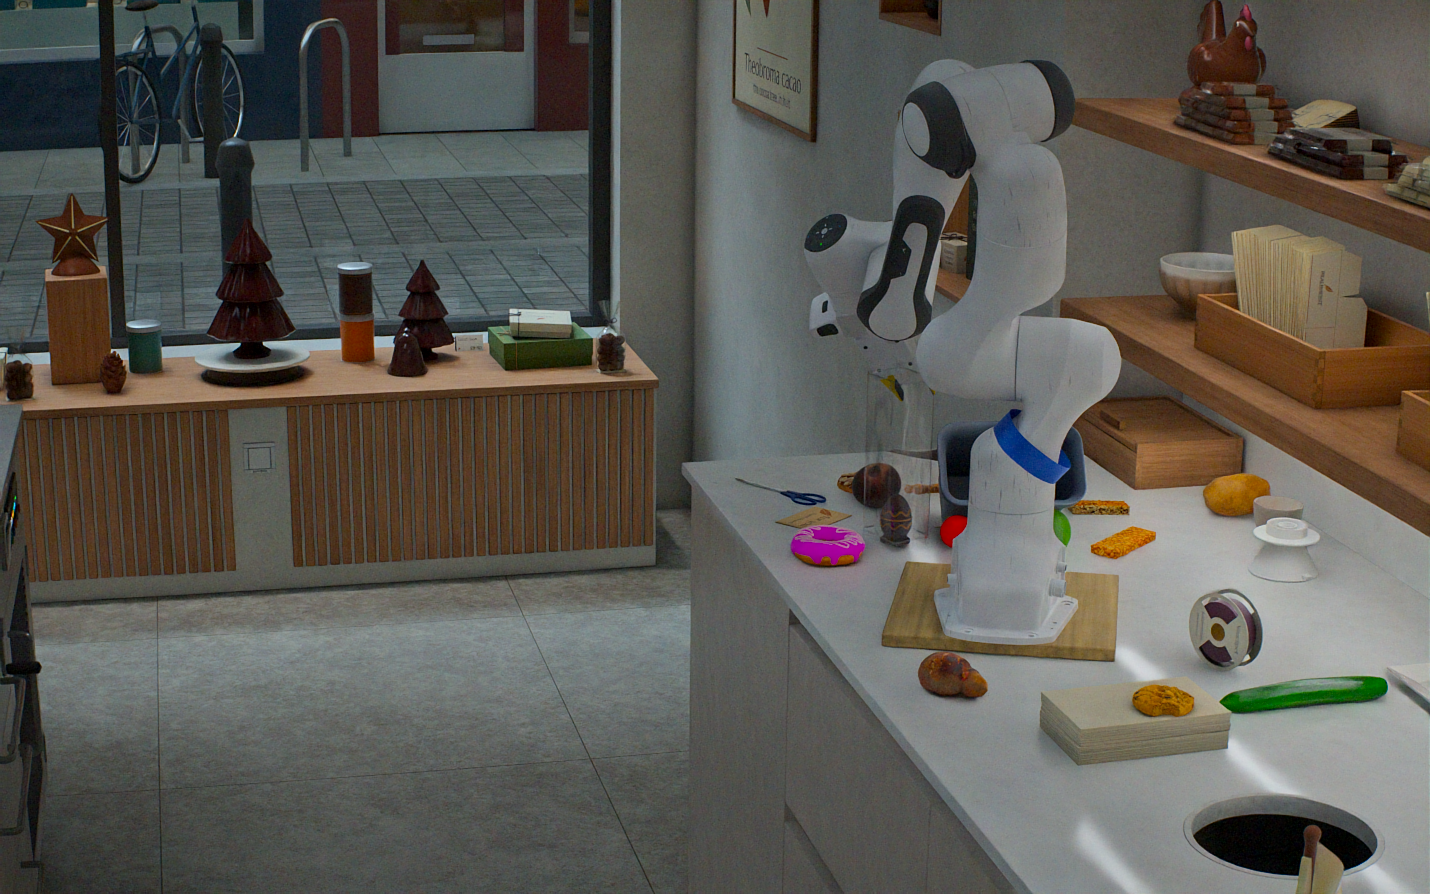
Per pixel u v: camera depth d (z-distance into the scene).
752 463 3.599
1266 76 3.393
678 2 6.018
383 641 5.343
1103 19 3.567
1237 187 3.561
